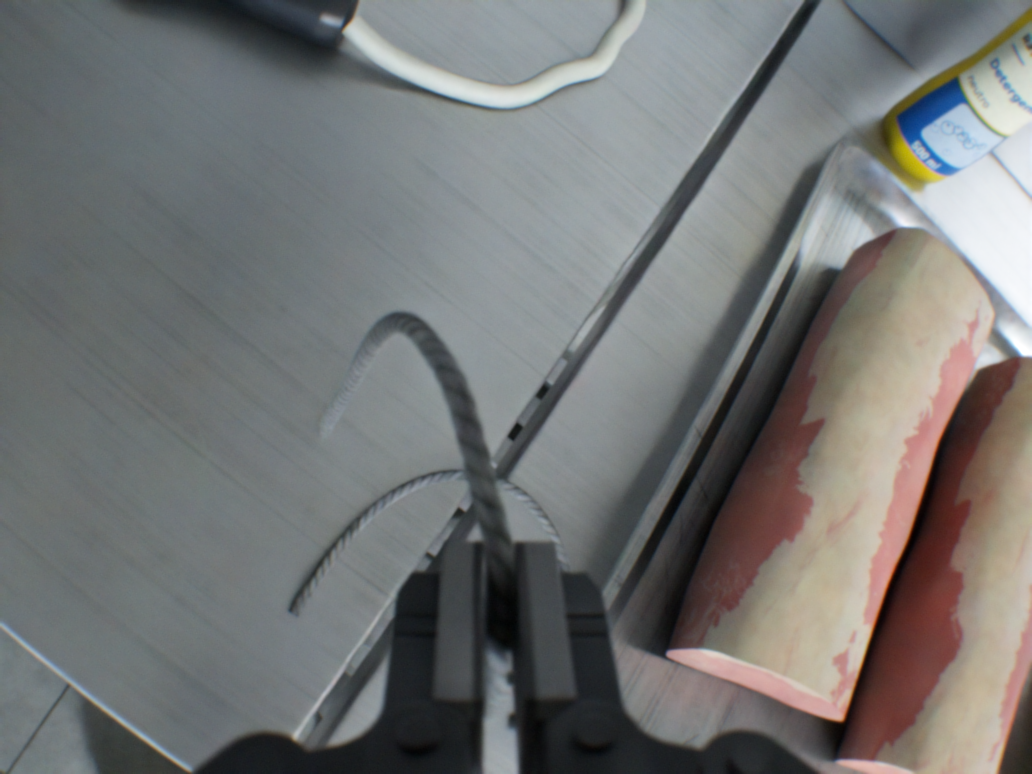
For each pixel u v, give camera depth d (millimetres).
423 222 359
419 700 101
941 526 383
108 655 271
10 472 273
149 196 318
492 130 384
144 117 325
